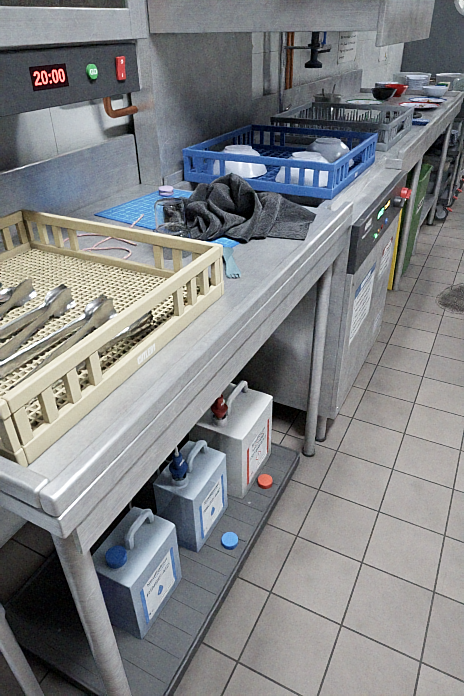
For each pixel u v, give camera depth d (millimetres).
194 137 1672
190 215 1252
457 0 4281
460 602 1331
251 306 854
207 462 1414
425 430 1892
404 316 2620
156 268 978
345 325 1521
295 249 1049
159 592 1250
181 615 1278
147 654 1200
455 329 2503
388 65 4288
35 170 1232
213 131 1770
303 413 1986
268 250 1123
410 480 1688
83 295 920
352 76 3329
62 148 1341
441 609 1316
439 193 3798
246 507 1561
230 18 1236
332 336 1562
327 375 1646
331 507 1600
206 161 1706
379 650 1233
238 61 1808
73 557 622
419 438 1857
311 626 1285
